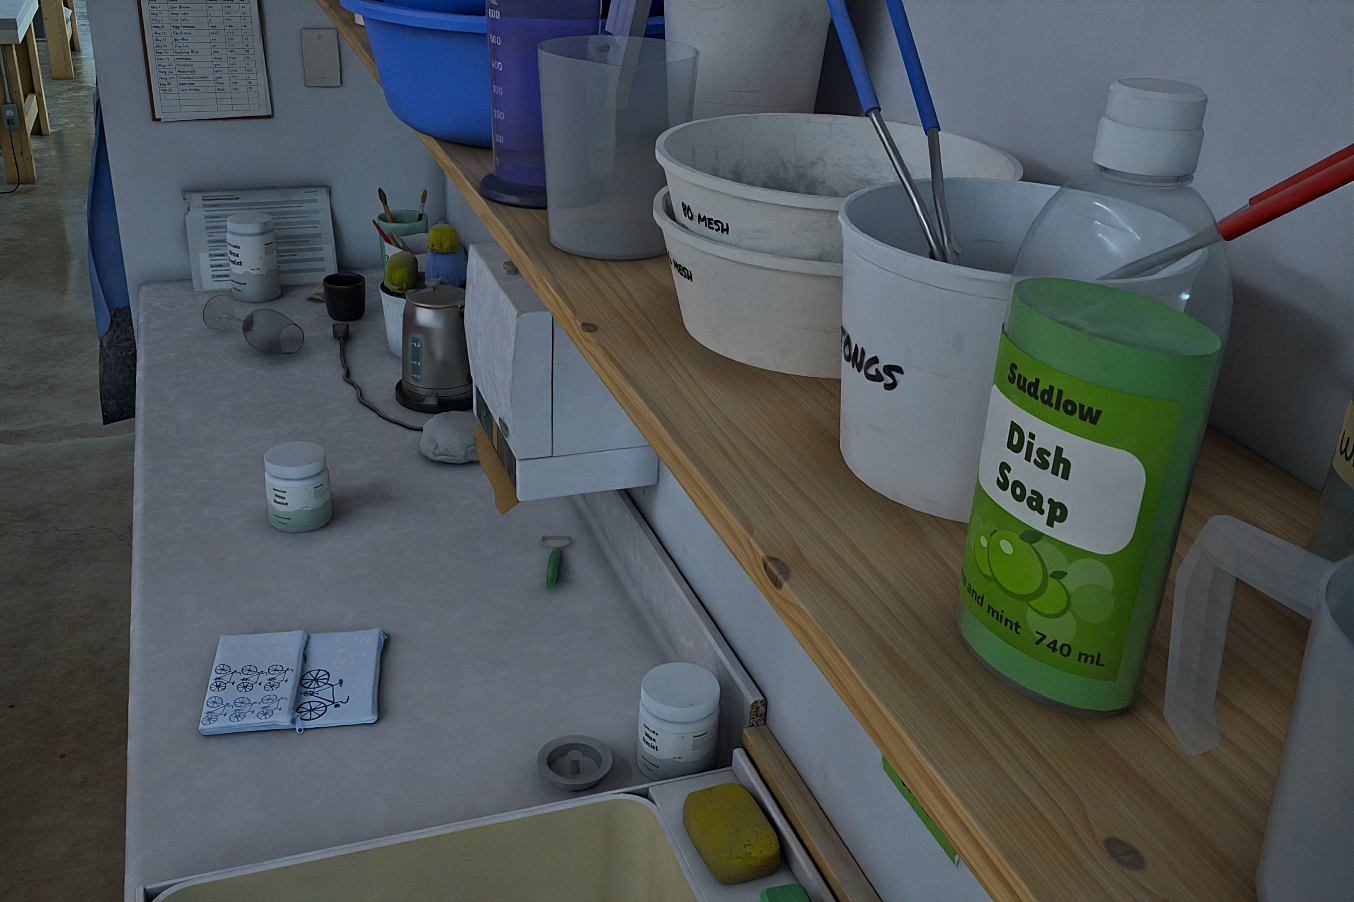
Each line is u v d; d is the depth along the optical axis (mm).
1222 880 408
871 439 623
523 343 1530
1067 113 814
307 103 2720
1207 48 696
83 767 2693
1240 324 696
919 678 497
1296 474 671
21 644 3063
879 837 1183
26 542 3471
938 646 516
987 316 555
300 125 2735
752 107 1004
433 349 2204
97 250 2853
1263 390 686
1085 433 437
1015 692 491
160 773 1397
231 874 1245
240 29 2608
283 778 1399
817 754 1295
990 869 419
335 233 2858
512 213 1028
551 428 1593
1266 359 682
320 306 2682
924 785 455
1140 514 439
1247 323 691
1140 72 747
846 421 646
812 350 746
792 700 1340
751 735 1395
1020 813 431
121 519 3603
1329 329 641
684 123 838
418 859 1312
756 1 963
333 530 1873
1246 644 528
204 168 2707
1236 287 696
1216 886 405
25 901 2364
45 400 4265
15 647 3051
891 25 1003
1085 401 433
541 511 1952
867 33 1039
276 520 1858
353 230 2869
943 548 586
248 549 1815
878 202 667
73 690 2918
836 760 1253
